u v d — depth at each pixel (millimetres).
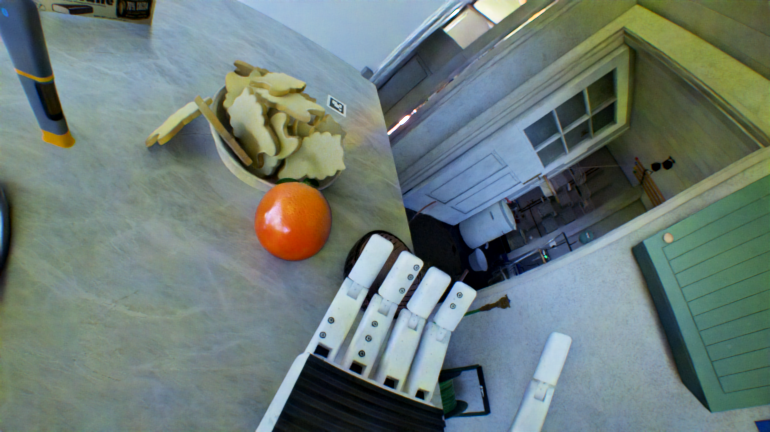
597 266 788
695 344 333
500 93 1290
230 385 156
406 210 2047
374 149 506
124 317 121
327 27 549
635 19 695
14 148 87
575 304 820
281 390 78
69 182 118
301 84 298
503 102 1316
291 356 208
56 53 123
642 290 616
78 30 145
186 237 190
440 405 294
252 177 230
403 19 553
